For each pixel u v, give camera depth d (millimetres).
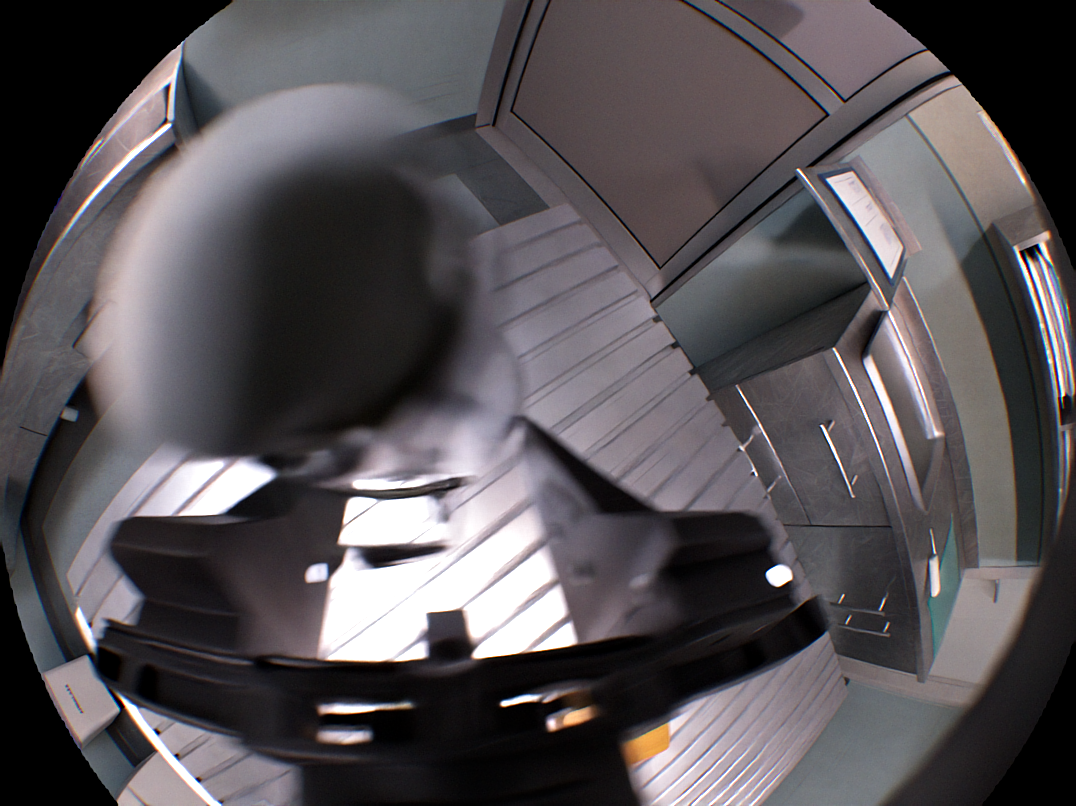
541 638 358
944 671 940
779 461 737
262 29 265
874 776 891
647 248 1310
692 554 61
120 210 247
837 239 645
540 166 1383
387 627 307
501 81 1103
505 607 342
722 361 1074
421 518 330
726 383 780
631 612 69
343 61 613
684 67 654
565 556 99
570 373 403
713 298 1093
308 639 71
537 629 348
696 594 57
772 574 63
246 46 290
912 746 849
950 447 632
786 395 625
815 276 761
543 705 51
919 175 357
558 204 1397
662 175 1023
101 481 719
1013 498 467
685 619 53
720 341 1185
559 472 98
